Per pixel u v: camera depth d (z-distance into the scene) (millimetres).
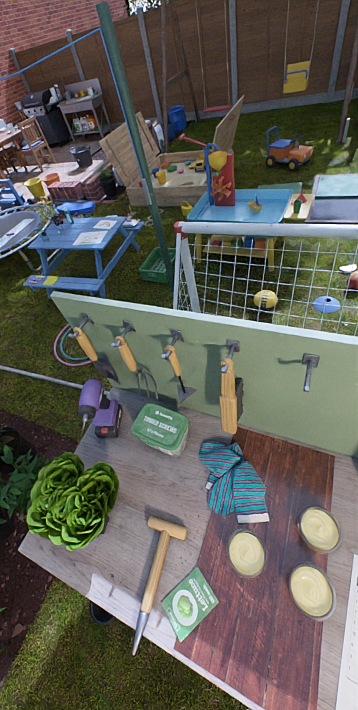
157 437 890
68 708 1204
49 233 3005
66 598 1441
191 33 5459
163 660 1237
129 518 854
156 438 889
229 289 2645
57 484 836
